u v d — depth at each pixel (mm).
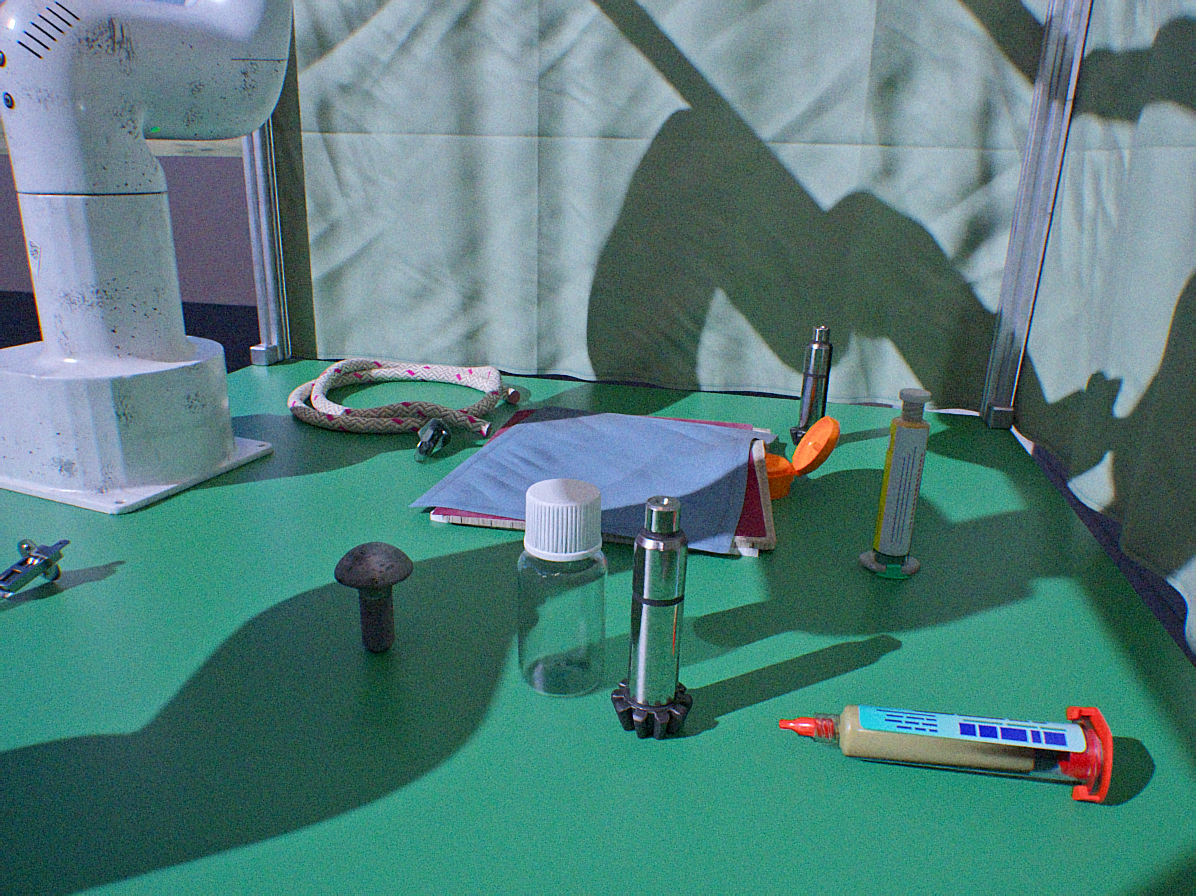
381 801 275
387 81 764
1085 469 540
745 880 248
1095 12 599
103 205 472
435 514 479
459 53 742
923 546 473
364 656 354
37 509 486
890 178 696
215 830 260
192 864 247
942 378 732
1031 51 647
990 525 503
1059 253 626
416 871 248
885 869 253
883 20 655
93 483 496
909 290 720
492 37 738
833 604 407
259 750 296
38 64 439
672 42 702
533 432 621
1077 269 604
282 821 265
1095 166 583
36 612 379
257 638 365
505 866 251
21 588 399
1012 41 649
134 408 491
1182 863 257
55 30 440
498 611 393
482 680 341
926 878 250
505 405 717
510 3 719
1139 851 261
